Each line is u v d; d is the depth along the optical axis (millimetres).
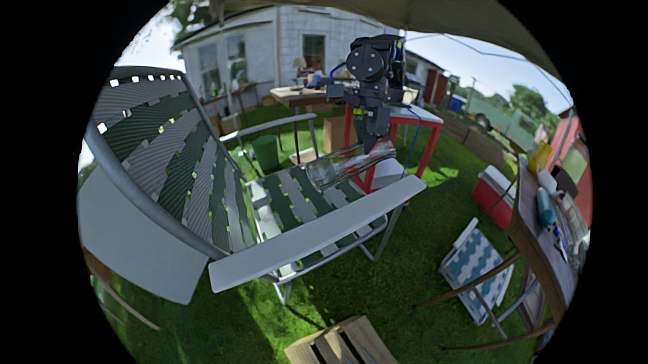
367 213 259
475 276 619
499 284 532
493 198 987
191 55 1499
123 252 170
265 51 2579
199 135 316
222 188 368
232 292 634
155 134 122
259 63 2770
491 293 509
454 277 663
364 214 257
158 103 123
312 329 558
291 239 220
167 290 377
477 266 663
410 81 3077
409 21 991
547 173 201
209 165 332
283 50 2800
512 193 799
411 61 4392
